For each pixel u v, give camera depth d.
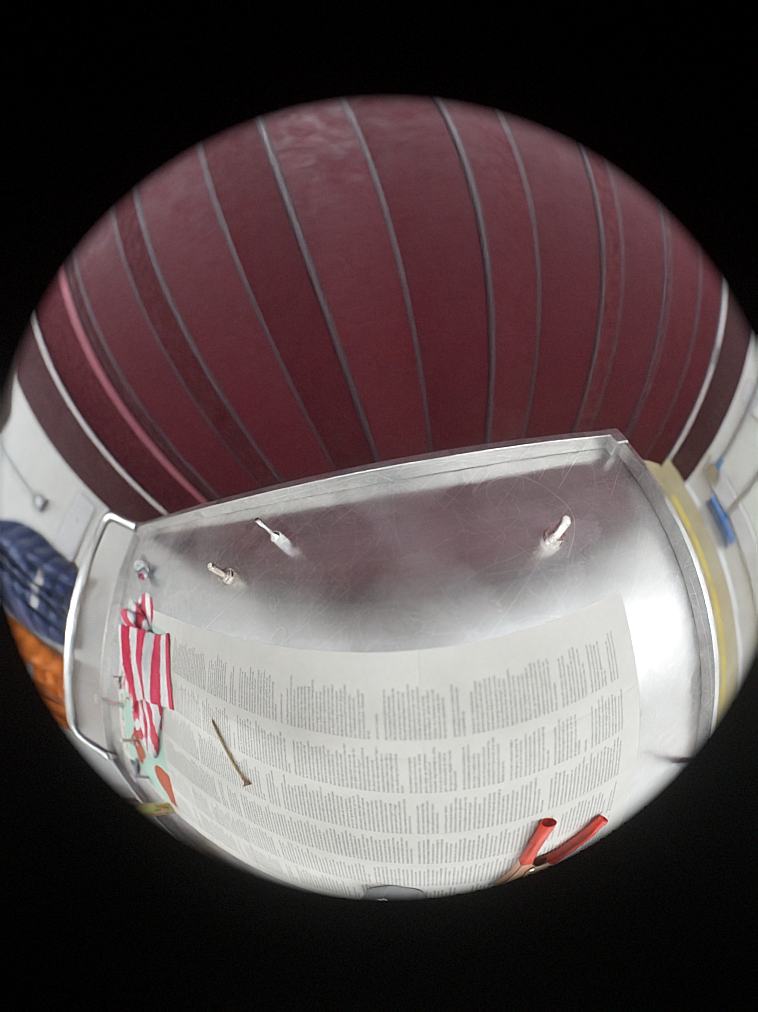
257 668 0.131
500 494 0.185
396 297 0.482
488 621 0.128
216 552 0.215
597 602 0.108
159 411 0.582
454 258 0.354
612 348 0.489
